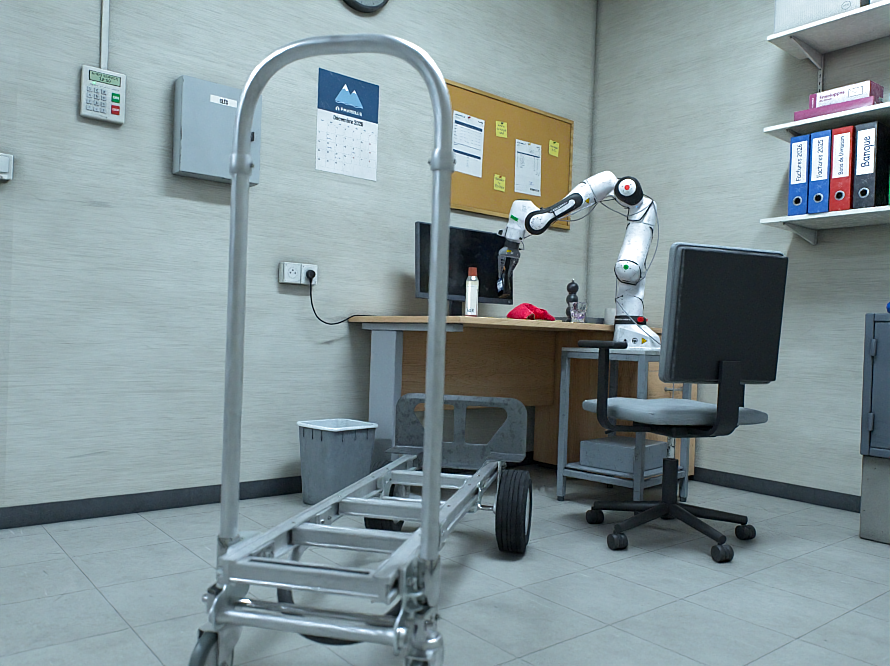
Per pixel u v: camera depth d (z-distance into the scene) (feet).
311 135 9.691
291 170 9.518
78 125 7.882
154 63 8.374
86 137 7.936
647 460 9.551
